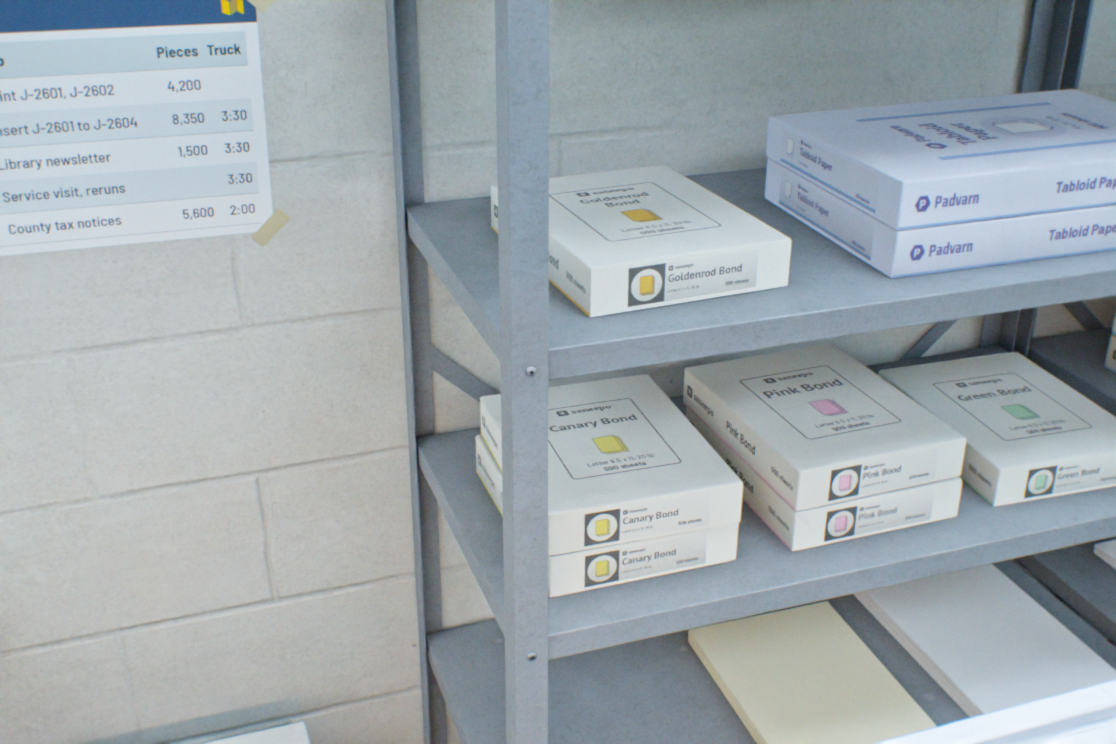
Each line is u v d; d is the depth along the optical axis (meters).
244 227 1.460
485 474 1.503
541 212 1.054
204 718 1.725
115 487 1.542
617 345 1.140
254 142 1.424
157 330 1.478
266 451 1.589
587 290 1.176
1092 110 1.487
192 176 1.417
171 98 1.375
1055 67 1.696
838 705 1.598
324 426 1.601
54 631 1.596
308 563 1.677
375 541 1.697
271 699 1.748
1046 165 1.281
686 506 1.313
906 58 1.656
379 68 1.436
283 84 1.409
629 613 1.287
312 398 1.579
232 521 1.614
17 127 1.336
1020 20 1.689
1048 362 1.843
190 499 1.582
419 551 1.671
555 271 1.246
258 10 1.368
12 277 1.399
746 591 1.321
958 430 1.537
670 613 1.294
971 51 1.684
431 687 1.812
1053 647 1.695
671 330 1.156
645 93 1.556
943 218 1.262
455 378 1.616
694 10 1.532
